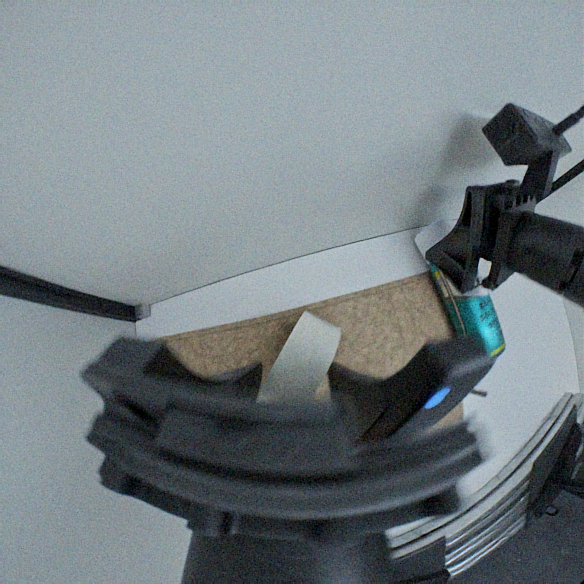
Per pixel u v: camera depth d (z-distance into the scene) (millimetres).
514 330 165
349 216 167
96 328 154
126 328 207
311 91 53
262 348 202
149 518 84
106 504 59
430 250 175
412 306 197
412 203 163
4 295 50
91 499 51
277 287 223
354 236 214
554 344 134
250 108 57
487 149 80
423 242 189
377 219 184
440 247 156
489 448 120
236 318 217
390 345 189
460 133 71
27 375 57
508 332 167
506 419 128
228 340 207
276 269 229
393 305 200
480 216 83
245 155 82
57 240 68
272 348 201
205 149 71
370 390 59
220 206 113
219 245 158
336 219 168
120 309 192
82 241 83
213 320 219
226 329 211
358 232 205
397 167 109
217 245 157
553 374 118
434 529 83
